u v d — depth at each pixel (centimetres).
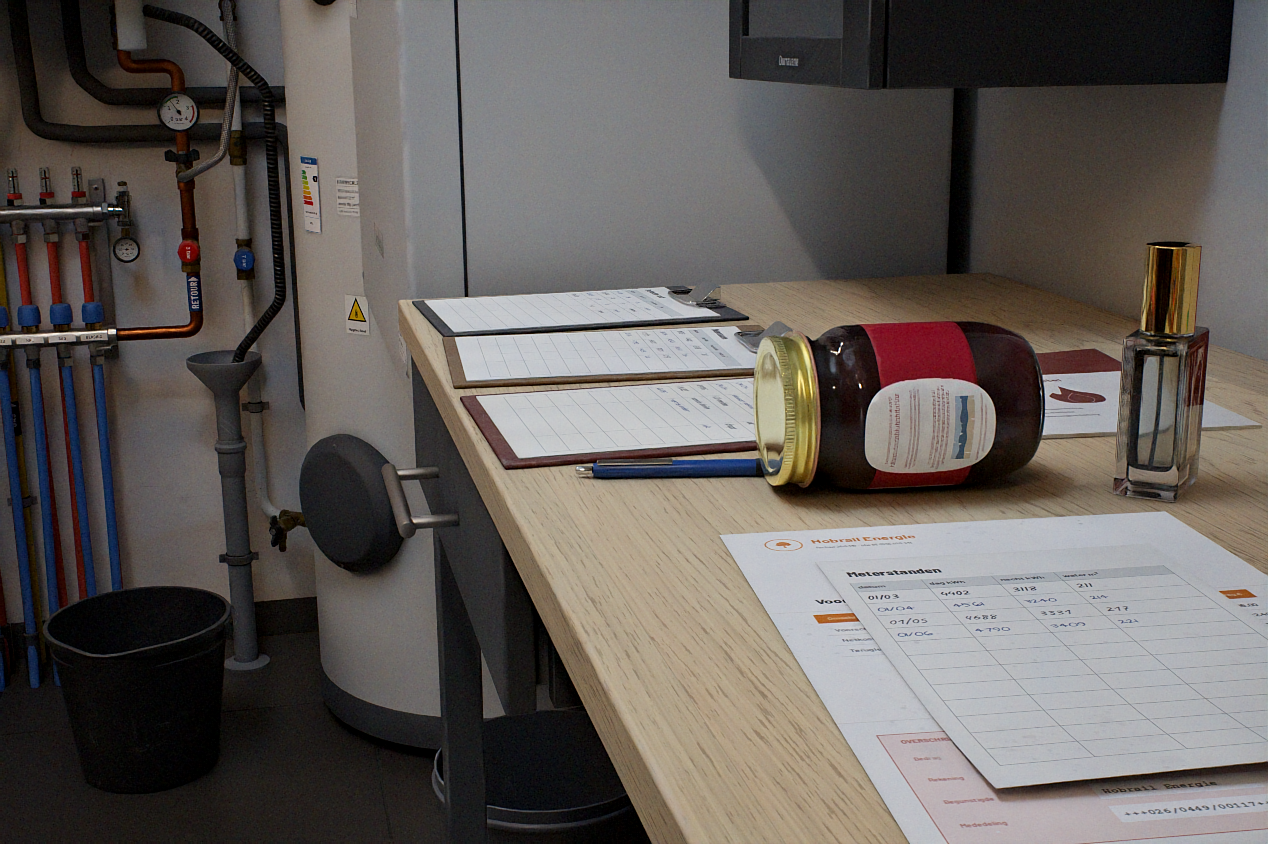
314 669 272.3
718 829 43.6
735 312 122.7
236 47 240.7
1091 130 127.2
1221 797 45.0
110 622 241.8
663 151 140.5
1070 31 105.2
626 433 85.5
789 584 62.7
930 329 74.0
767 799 45.3
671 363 103.6
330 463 229.0
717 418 88.7
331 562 240.6
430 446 115.5
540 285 140.8
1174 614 58.9
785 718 50.7
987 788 45.7
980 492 75.3
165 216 265.9
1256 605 60.0
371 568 230.3
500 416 89.6
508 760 183.6
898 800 45.0
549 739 184.4
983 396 72.1
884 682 53.2
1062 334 114.1
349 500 227.7
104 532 276.2
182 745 228.2
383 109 152.7
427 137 135.4
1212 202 111.6
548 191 138.9
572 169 139.0
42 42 255.0
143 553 278.7
